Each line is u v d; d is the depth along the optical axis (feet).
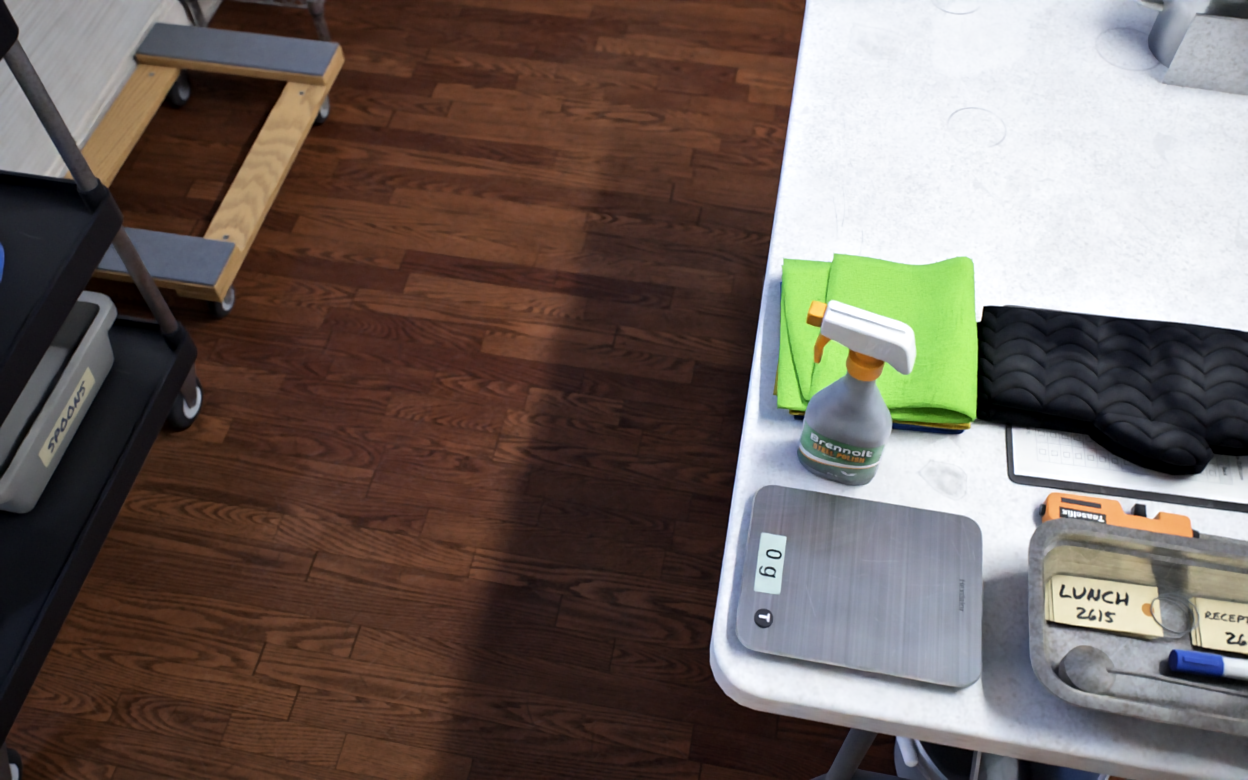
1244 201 4.251
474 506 6.264
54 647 5.805
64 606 5.382
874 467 3.463
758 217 7.514
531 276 7.231
